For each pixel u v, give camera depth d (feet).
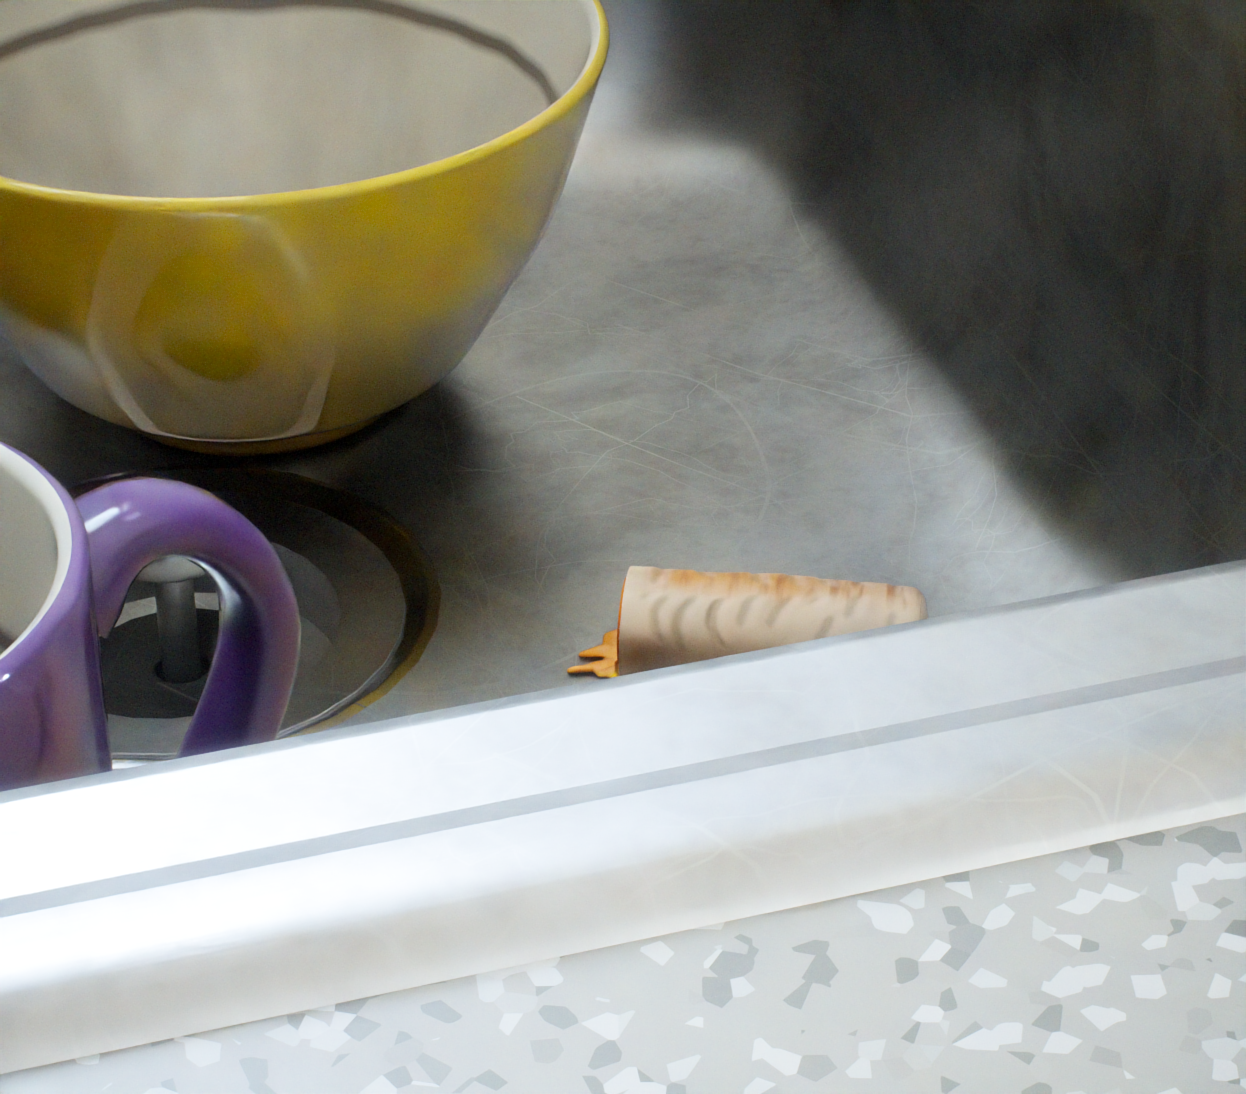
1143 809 0.736
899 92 1.961
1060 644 0.791
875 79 1.998
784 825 0.719
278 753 0.751
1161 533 1.659
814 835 0.718
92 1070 0.667
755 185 2.102
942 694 0.772
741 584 1.642
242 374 1.718
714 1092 0.661
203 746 1.400
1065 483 1.754
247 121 2.011
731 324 1.990
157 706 1.722
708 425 1.886
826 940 0.703
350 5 1.988
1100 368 1.723
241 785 0.741
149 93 1.994
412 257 1.682
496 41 1.933
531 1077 0.665
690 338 1.976
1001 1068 0.667
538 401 1.912
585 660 1.680
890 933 0.705
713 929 0.706
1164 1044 0.674
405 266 1.685
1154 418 1.668
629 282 2.040
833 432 1.873
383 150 1.997
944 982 0.691
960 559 1.751
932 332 1.907
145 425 1.788
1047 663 0.783
